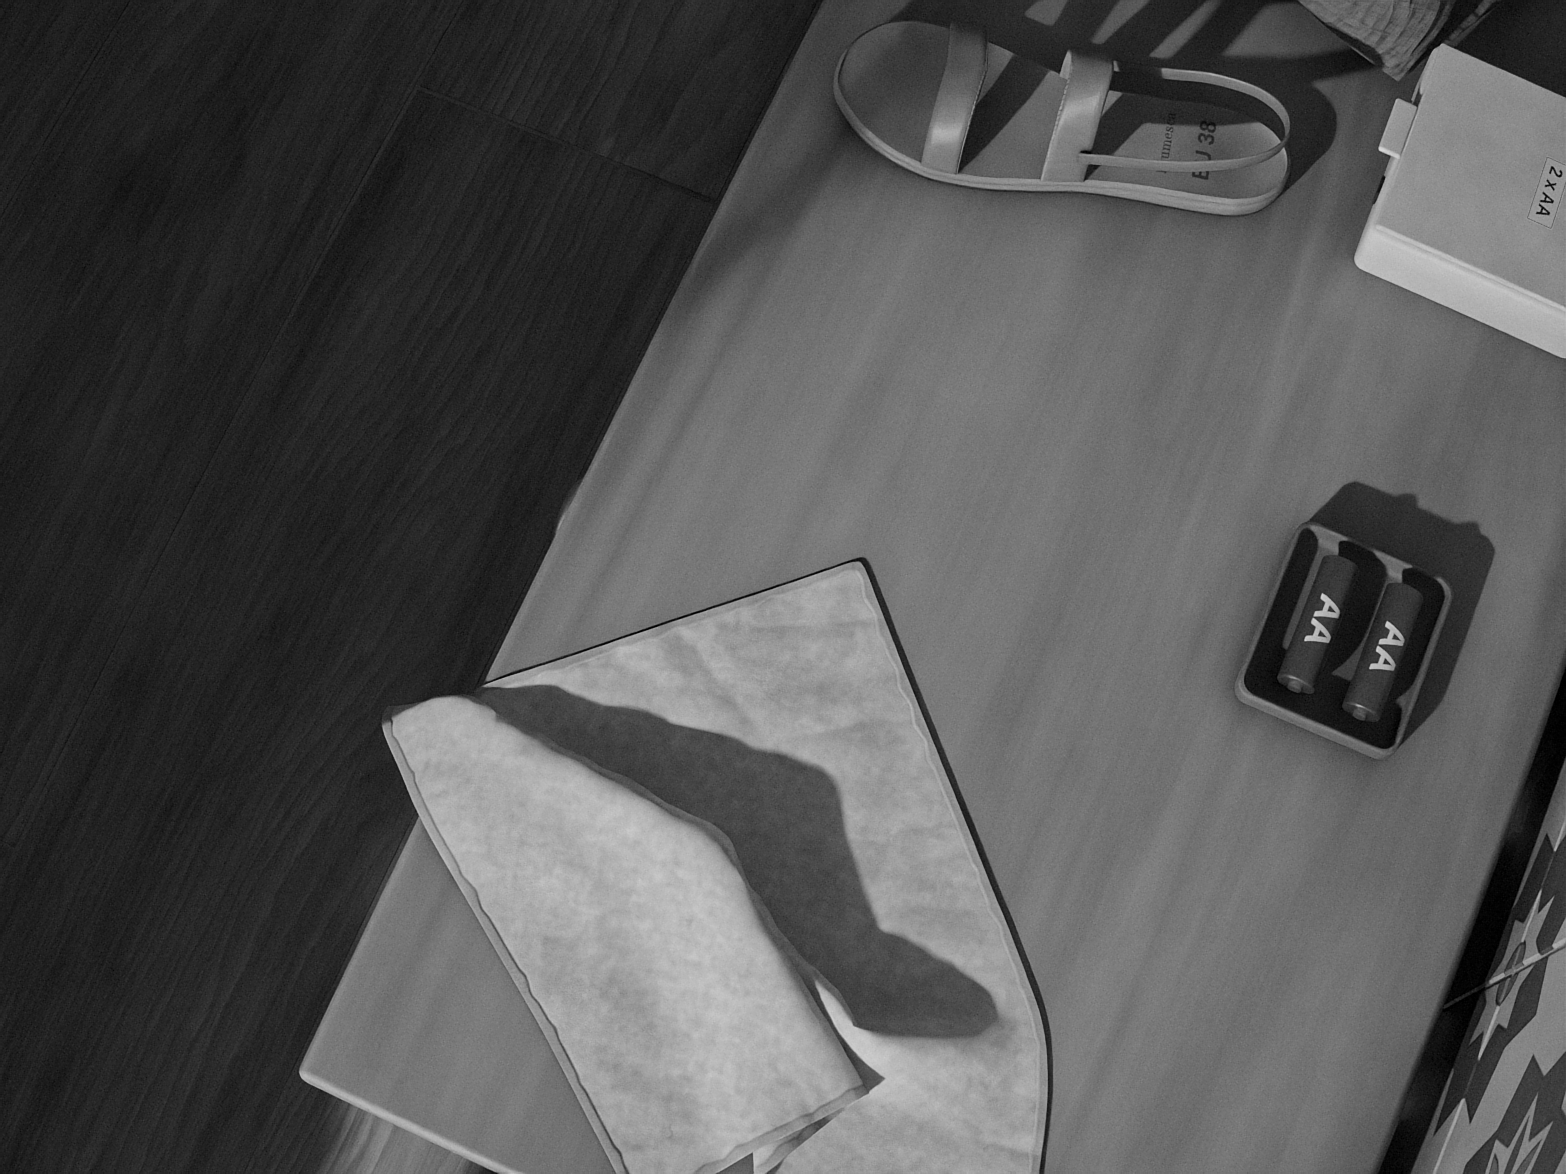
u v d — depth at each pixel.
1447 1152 0.816
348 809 1.351
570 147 1.469
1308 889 0.872
